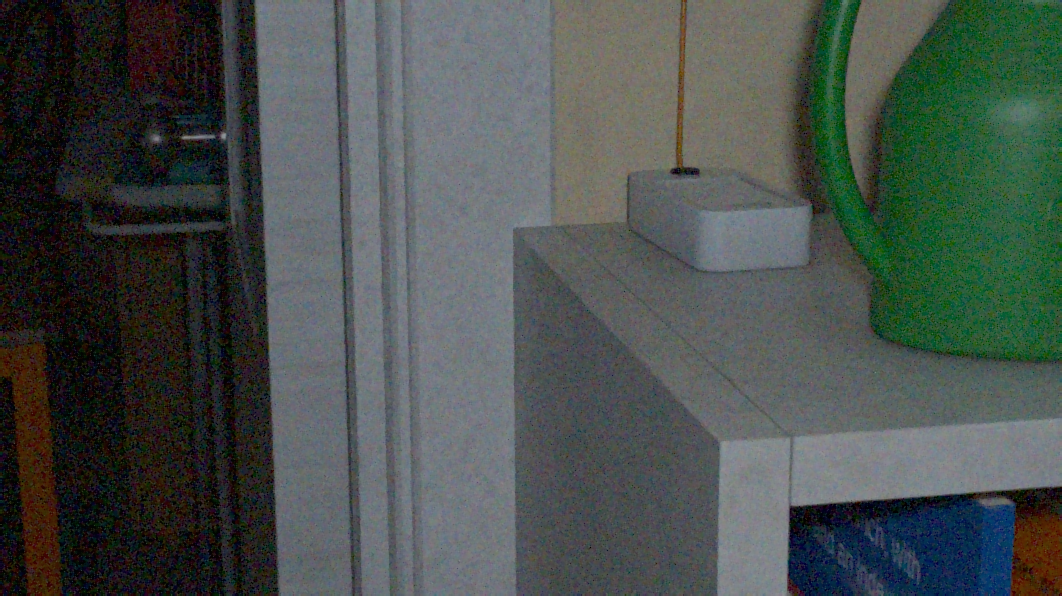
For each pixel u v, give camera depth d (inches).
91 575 123.70
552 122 27.32
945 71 19.92
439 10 26.57
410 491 28.68
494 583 28.75
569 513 24.50
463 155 27.12
